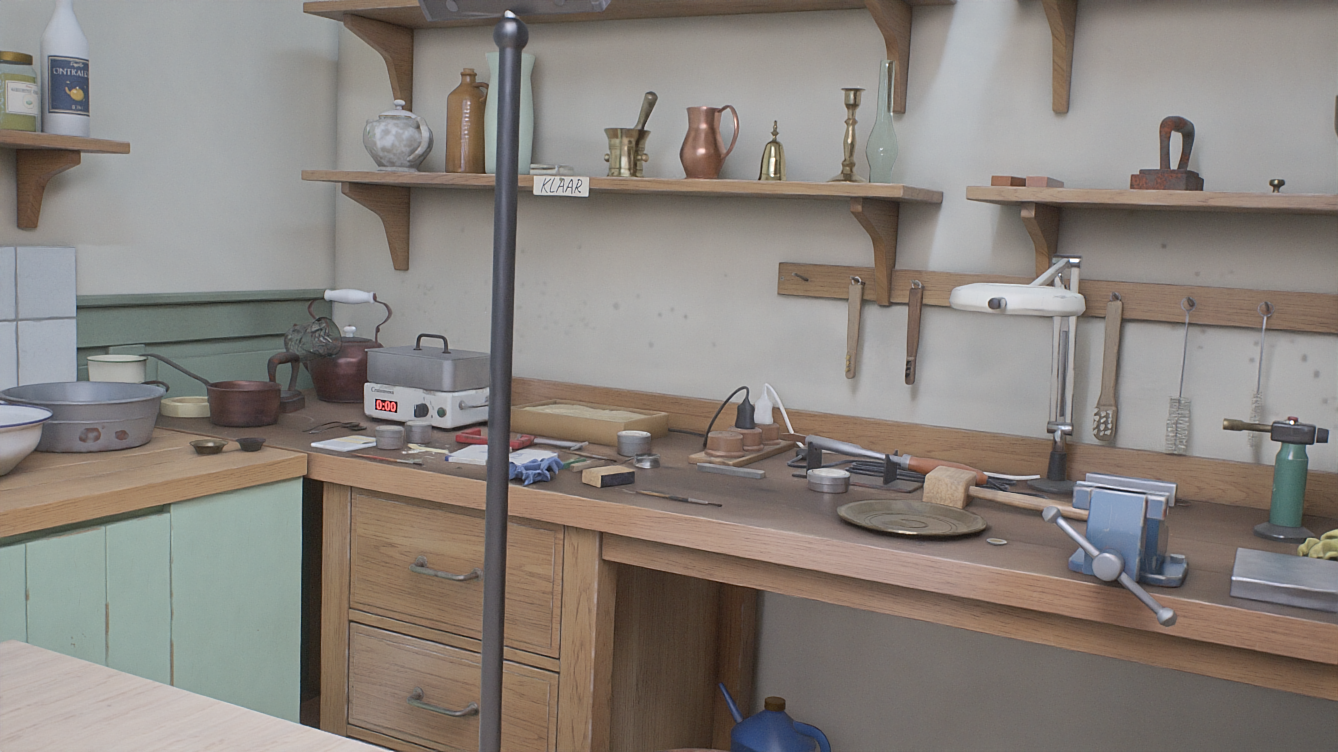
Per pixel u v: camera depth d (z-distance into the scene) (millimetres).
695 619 2232
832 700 2353
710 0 2196
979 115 2129
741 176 2352
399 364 2312
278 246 2702
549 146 2552
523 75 2442
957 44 2137
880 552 1577
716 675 2336
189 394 2545
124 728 1151
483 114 2529
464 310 2692
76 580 1675
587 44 2489
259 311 2682
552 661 1865
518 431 2311
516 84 953
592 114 2497
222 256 2569
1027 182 1899
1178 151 1984
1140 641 1463
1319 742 1958
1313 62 1883
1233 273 1960
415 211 2734
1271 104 1915
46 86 2089
